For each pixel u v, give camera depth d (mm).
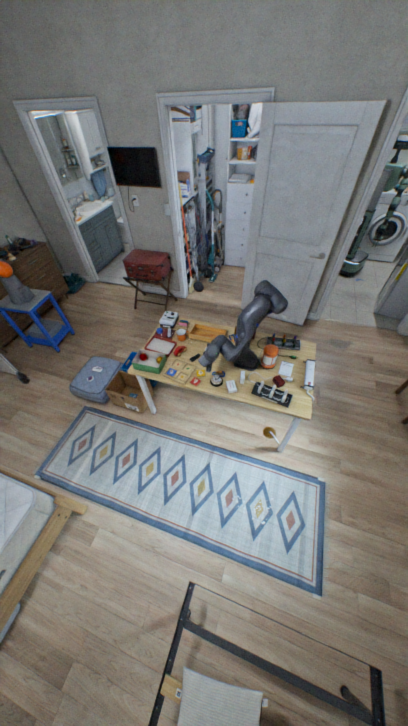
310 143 1989
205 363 1558
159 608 1604
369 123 1770
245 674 1413
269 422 2402
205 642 1499
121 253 4831
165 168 2547
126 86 2184
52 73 2285
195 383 1813
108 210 4174
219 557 1756
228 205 3585
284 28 1694
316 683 1381
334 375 2724
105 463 2217
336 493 1981
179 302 3718
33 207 3454
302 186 2209
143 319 3500
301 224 2424
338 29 1628
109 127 2454
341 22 1606
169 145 2403
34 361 3074
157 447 2290
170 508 1964
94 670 1449
